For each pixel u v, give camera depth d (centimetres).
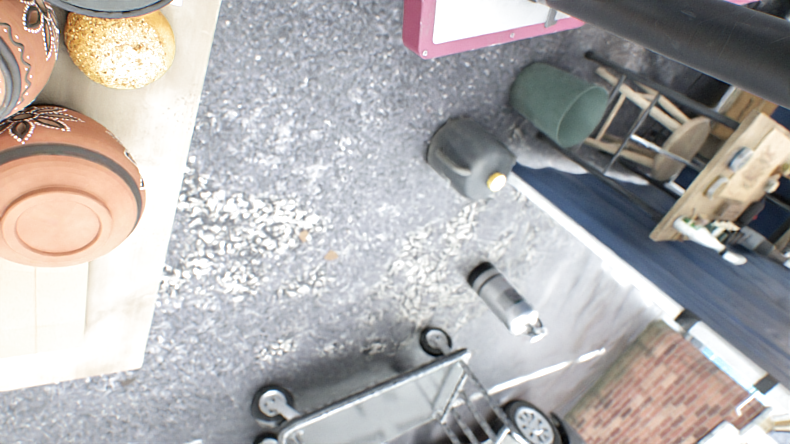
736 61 28.8
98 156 31.4
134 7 26.1
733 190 171.1
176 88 41.4
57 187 29.7
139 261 50.5
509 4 42.1
